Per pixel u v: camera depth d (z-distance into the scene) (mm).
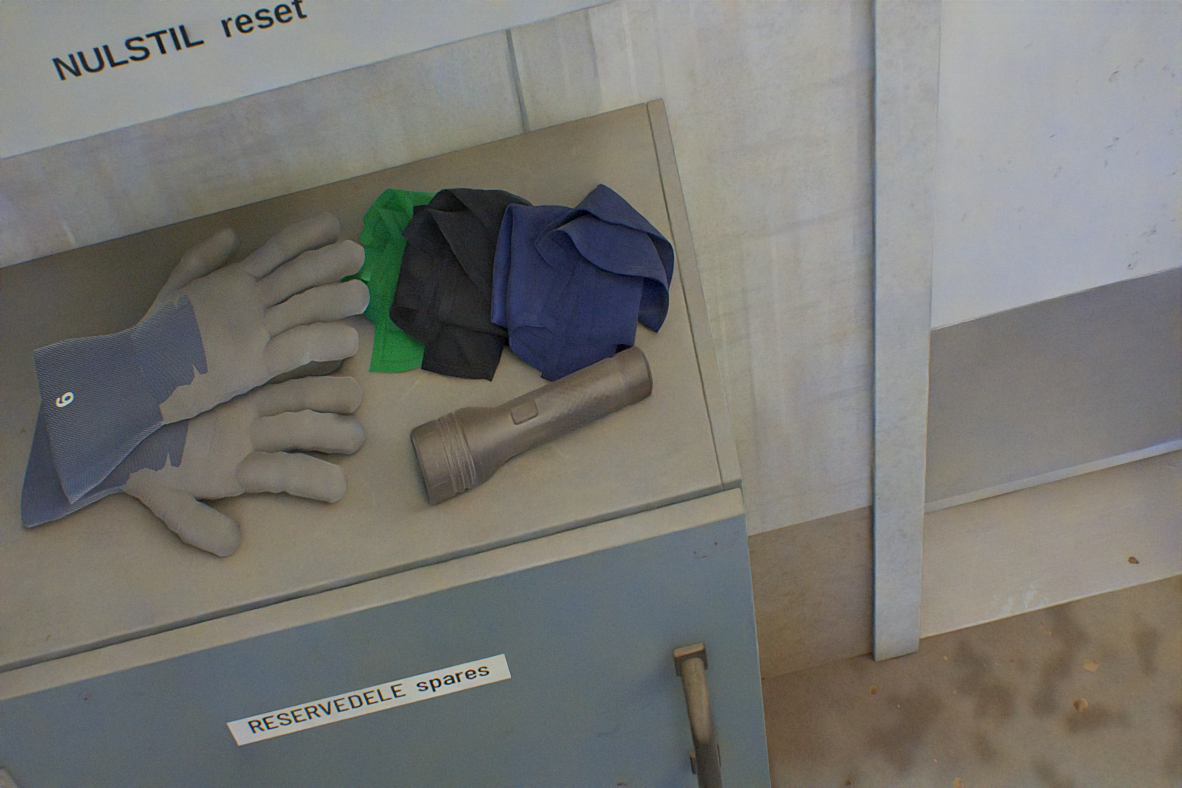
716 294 1430
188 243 1261
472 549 1088
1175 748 1769
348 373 1174
